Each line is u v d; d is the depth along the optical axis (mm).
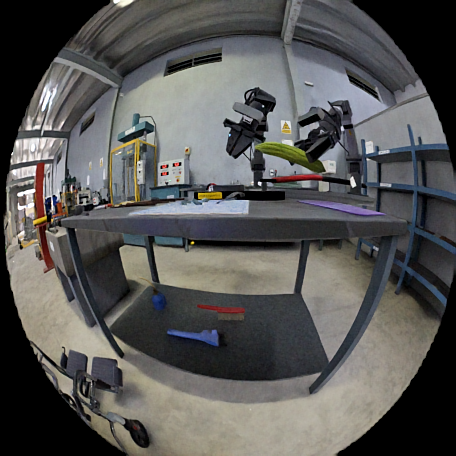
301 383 415
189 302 848
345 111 366
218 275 1548
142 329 571
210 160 2547
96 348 425
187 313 752
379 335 417
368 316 220
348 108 342
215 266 1744
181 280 1428
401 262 640
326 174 2080
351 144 458
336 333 645
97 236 742
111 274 912
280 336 579
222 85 2210
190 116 2414
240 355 501
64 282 613
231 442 163
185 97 2333
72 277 492
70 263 465
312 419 190
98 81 1690
